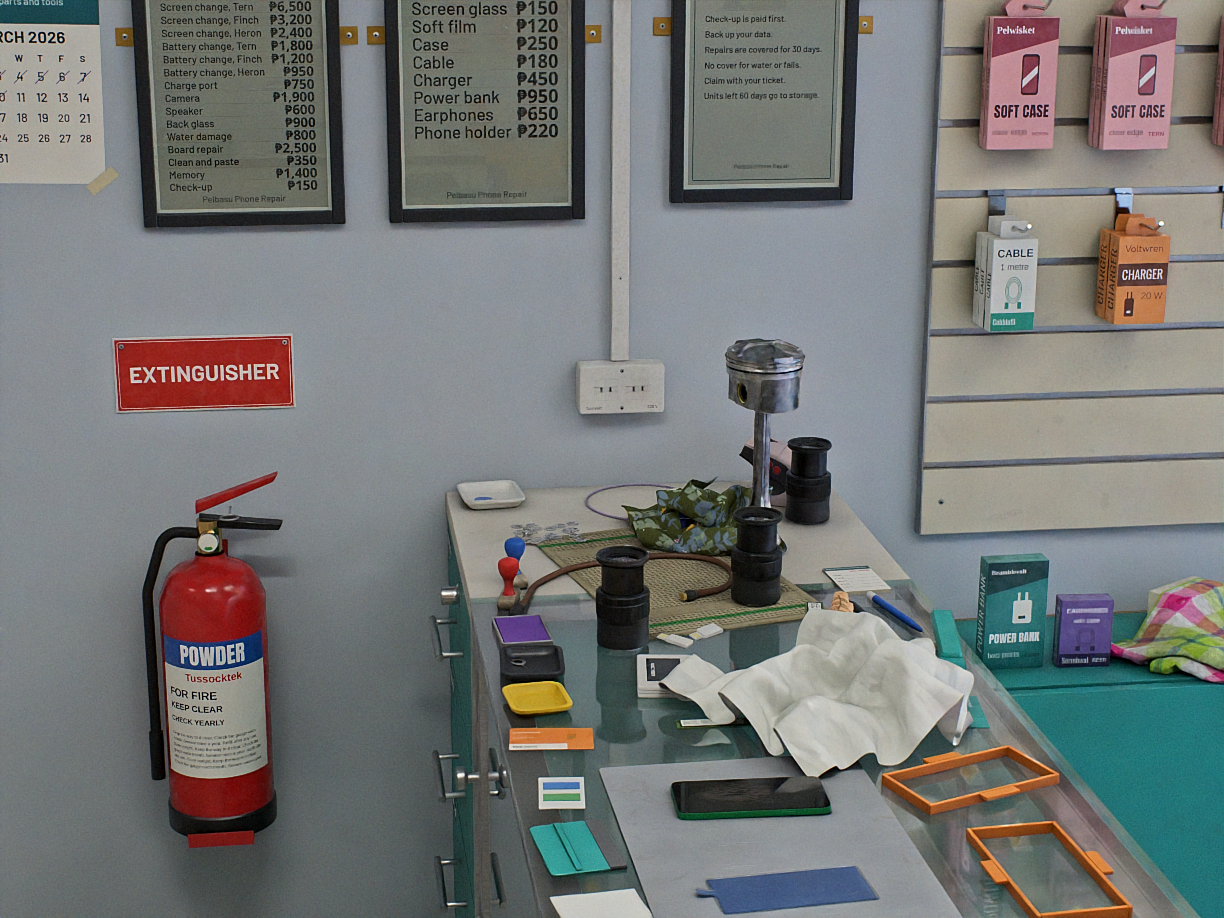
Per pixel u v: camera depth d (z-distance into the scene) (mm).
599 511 2888
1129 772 2933
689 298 2967
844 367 3027
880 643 2190
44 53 2753
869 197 2964
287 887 3127
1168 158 2990
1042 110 2892
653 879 1838
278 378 2912
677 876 1844
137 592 2971
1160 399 3090
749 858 1878
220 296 2873
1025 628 2945
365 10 2796
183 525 2954
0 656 2968
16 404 2874
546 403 2979
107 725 3018
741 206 2941
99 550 2946
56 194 2805
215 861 3099
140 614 2980
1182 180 3002
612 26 2835
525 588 2584
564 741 2134
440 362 2942
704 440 3028
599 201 2911
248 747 2891
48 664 2981
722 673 2284
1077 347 3049
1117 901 1800
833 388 3034
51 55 2755
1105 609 2944
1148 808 2953
